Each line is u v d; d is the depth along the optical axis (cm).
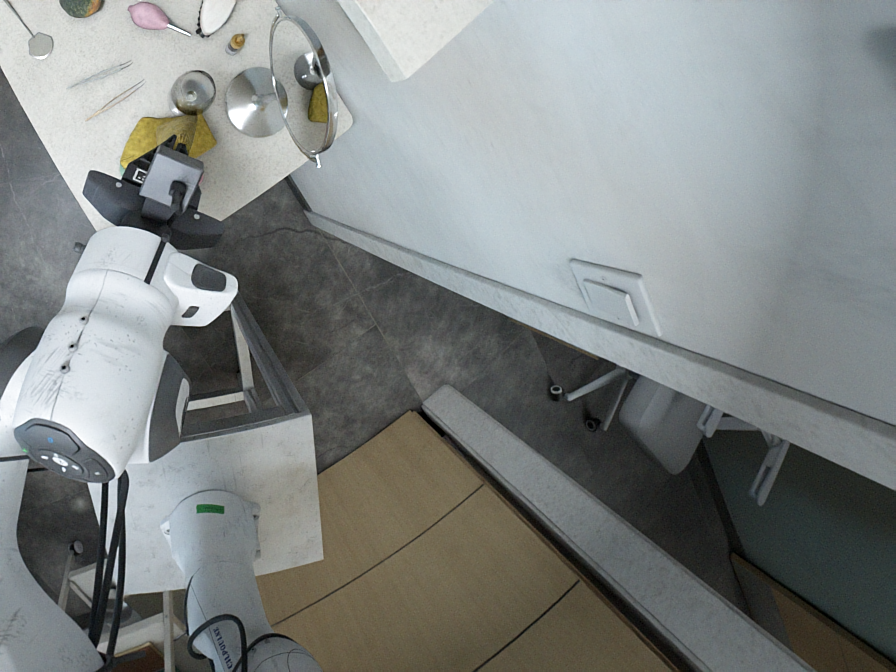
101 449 17.7
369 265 131.1
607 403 110.5
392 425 115.3
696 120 16.2
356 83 62.5
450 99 42.7
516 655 34.9
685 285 19.2
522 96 31.8
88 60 69.0
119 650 63.5
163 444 23.7
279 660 21.3
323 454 115.4
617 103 22.0
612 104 22.5
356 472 104.4
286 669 20.3
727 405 15.7
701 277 17.8
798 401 11.1
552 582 42.2
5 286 130.8
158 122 65.6
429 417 113.9
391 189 68.6
